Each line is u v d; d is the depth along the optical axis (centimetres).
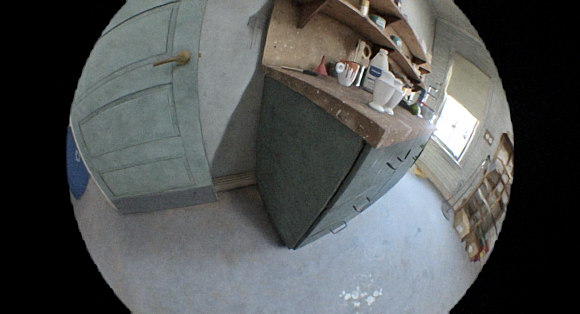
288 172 56.0
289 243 68.6
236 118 77.1
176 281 40.0
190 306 30.5
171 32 25.1
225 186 103.1
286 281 61.8
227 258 65.7
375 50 74.2
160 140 49.0
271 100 60.4
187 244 63.1
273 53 58.0
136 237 45.5
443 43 81.2
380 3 39.4
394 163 48.6
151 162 51.9
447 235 83.1
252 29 48.6
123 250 29.6
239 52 54.3
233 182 104.5
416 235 91.2
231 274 58.3
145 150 46.0
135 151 42.3
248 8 39.6
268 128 68.0
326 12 47.4
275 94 56.1
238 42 50.5
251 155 99.7
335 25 56.8
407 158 65.8
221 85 61.1
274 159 66.9
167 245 55.8
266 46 54.2
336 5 35.7
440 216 111.0
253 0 37.1
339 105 26.6
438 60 111.5
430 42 99.5
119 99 24.9
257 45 55.6
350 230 96.5
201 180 76.1
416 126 34.3
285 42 56.2
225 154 88.6
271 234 86.1
